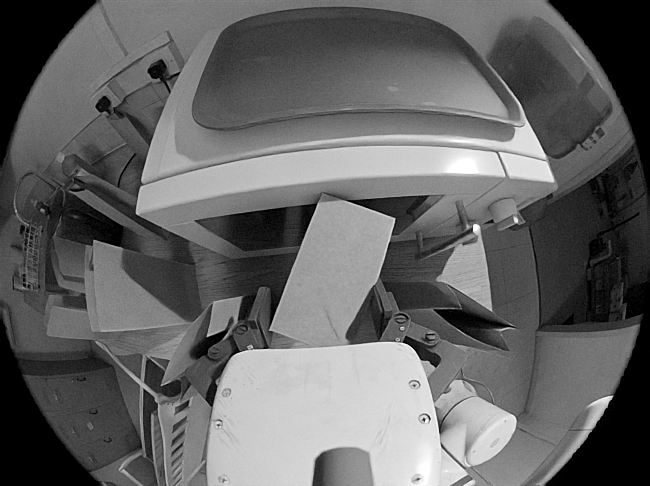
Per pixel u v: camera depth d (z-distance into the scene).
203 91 0.159
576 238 1.344
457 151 0.167
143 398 0.763
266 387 0.084
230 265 0.416
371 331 0.387
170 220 0.186
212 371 0.112
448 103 0.174
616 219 1.248
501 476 0.386
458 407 0.407
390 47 0.197
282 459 0.052
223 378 0.090
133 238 0.430
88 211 0.317
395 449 0.052
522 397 1.034
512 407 1.022
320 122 0.169
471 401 0.400
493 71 0.175
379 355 0.098
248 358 0.103
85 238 0.312
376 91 0.174
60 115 0.208
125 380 1.105
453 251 0.418
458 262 0.413
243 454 0.053
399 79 0.180
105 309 0.168
